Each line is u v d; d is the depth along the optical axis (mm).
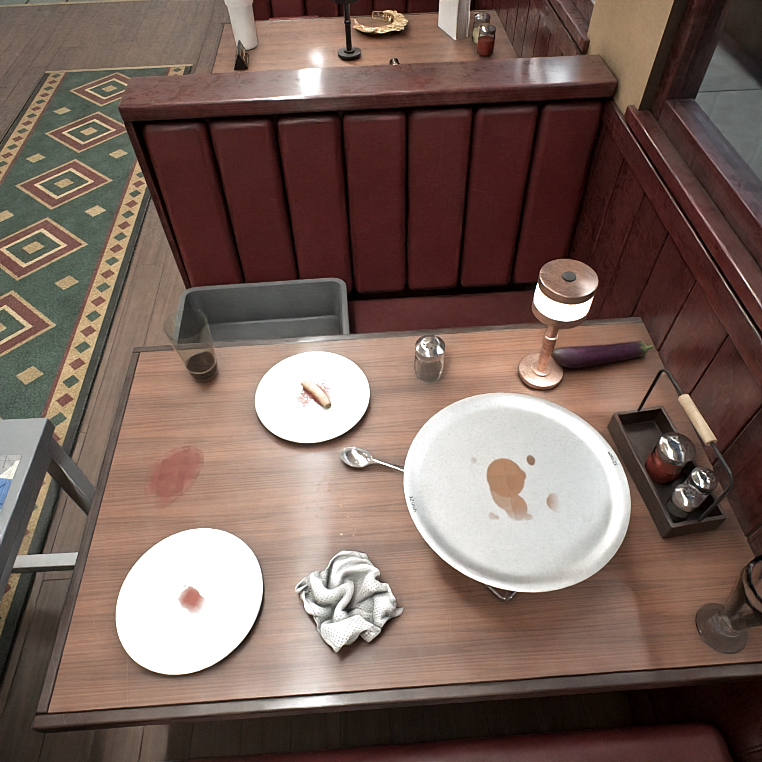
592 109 1418
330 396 1184
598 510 841
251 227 1593
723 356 1021
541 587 767
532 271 1756
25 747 1472
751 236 977
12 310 2449
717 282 1013
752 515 968
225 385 1218
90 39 4165
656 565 964
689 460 977
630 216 1336
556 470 883
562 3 1672
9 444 1069
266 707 846
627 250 1361
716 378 1045
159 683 869
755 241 967
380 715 1500
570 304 995
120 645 904
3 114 3510
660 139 1211
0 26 4346
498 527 828
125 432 1150
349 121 1406
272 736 1476
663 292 1210
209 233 1599
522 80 1368
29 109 3531
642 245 1287
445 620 917
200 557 980
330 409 1164
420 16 2400
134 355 1275
